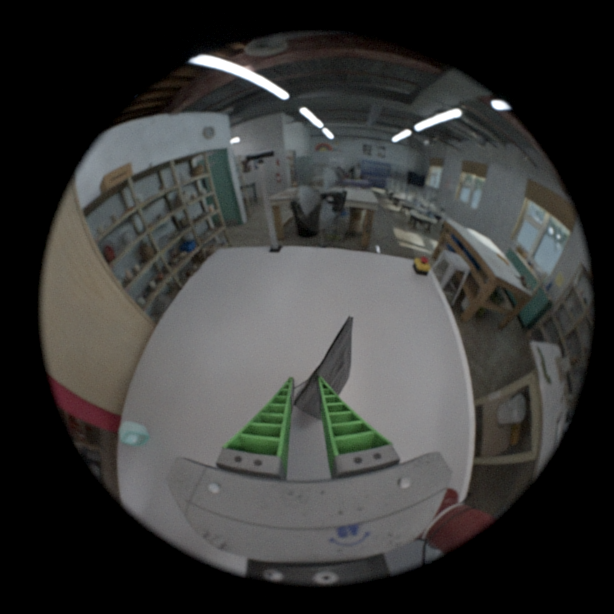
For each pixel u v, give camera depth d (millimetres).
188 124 746
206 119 955
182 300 607
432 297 579
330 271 683
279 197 2118
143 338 463
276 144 3878
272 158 4387
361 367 418
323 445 290
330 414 102
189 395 347
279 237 2716
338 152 6422
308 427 321
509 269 1022
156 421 259
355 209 2338
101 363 196
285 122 3189
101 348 210
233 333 495
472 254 1267
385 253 2397
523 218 1012
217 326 513
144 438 185
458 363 387
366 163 6629
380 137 5025
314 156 6855
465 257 1451
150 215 1154
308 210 1399
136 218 941
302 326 510
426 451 240
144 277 1359
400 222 3468
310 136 5766
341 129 5139
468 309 1388
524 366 858
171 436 244
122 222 739
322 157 6847
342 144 5949
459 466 169
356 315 532
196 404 333
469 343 1304
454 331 470
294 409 351
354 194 2187
